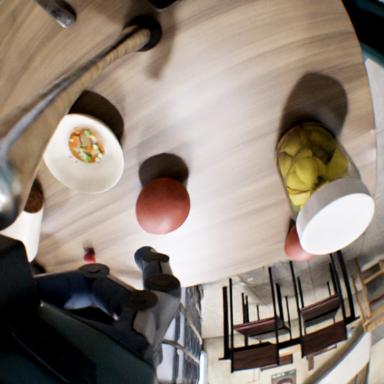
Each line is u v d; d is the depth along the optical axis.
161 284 0.101
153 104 0.226
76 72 0.075
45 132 0.052
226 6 0.157
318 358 2.341
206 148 0.259
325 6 0.134
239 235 0.360
